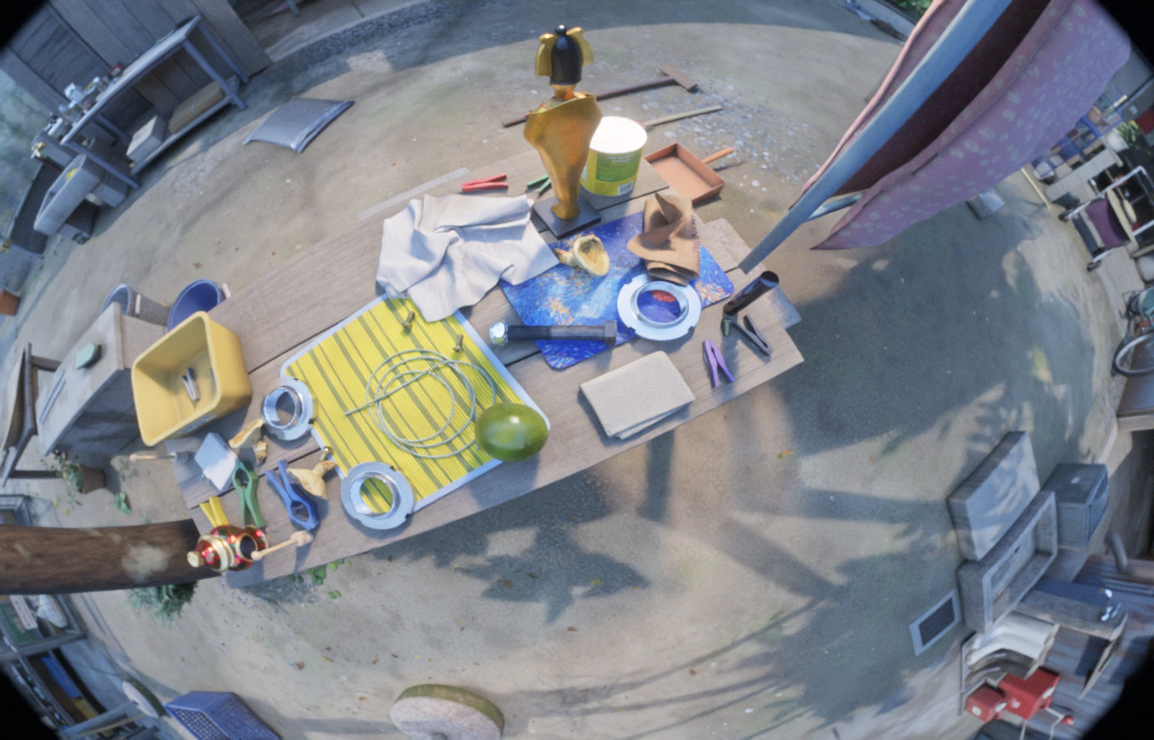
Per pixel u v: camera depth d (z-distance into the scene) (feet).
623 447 1.436
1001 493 2.633
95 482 2.835
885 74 3.354
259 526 1.325
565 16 4.475
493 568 2.992
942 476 3.027
